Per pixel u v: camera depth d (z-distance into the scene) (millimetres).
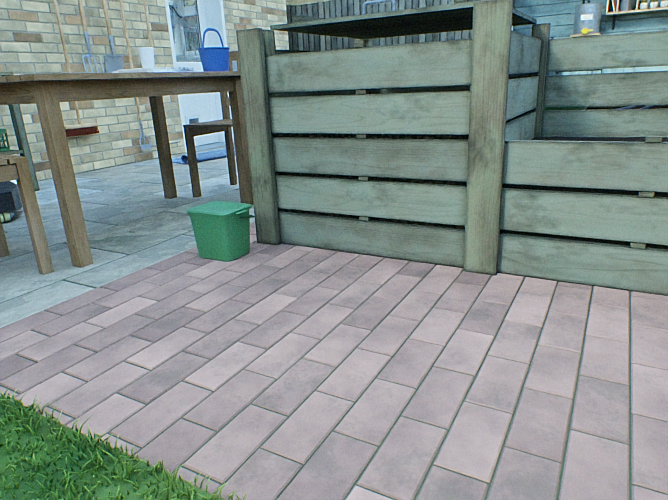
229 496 824
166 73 2193
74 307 1621
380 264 1862
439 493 830
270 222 2121
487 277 1697
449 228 1778
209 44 5814
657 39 2086
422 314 1457
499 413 1017
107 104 4504
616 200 1484
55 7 3928
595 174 1491
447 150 1688
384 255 1929
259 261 1958
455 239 1768
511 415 1013
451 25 2174
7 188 2811
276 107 1970
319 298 1597
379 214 1887
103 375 1225
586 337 1288
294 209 2074
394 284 1676
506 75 1504
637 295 1509
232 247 1959
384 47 1689
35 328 1489
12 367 1280
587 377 1122
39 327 1494
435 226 1809
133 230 2483
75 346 1370
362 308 1512
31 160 3569
